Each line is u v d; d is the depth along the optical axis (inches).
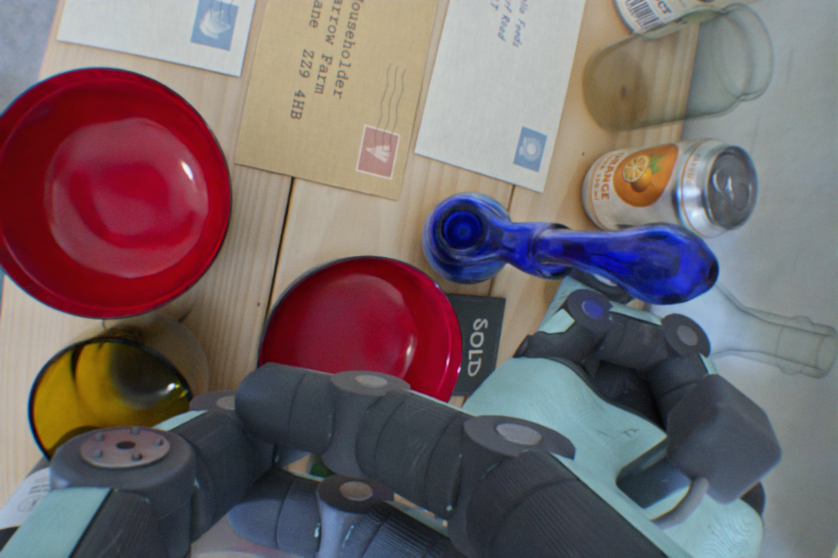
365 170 11.91
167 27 9.94
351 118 11.58
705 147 10.33
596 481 2.89
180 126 9.27
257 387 4.47
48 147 8.52
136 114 9.10
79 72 7.27
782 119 12.27
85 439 3.30
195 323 11.17
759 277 12.43
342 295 11.32
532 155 13.40
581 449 5.20
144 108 8.97
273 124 11.02
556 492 2.65
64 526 2.28
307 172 11.46
